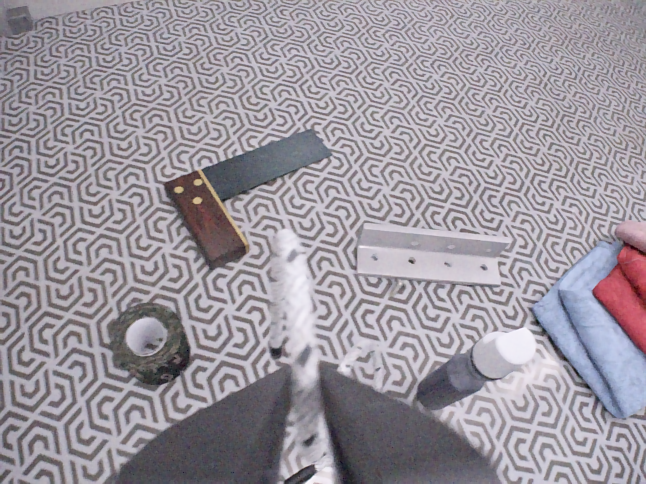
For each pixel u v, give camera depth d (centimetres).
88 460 33.3
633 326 40.8
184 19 62.8
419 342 42.1
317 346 40.7
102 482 32.6
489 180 53.8
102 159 48.3
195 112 53.5
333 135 54.3
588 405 40.7
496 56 67.7
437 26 69.8
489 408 39.6
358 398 10.2
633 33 80.0
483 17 73.4
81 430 34.4
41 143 48.4
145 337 37.7
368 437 8.0
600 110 64.7
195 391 37.3
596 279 45.7
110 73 55.4
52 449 33.3
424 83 61.7
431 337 42.5
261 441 8.6
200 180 46.4
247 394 10.6
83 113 51.4
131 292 41.0
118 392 36.3
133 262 42.6
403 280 45.3
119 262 42.4
